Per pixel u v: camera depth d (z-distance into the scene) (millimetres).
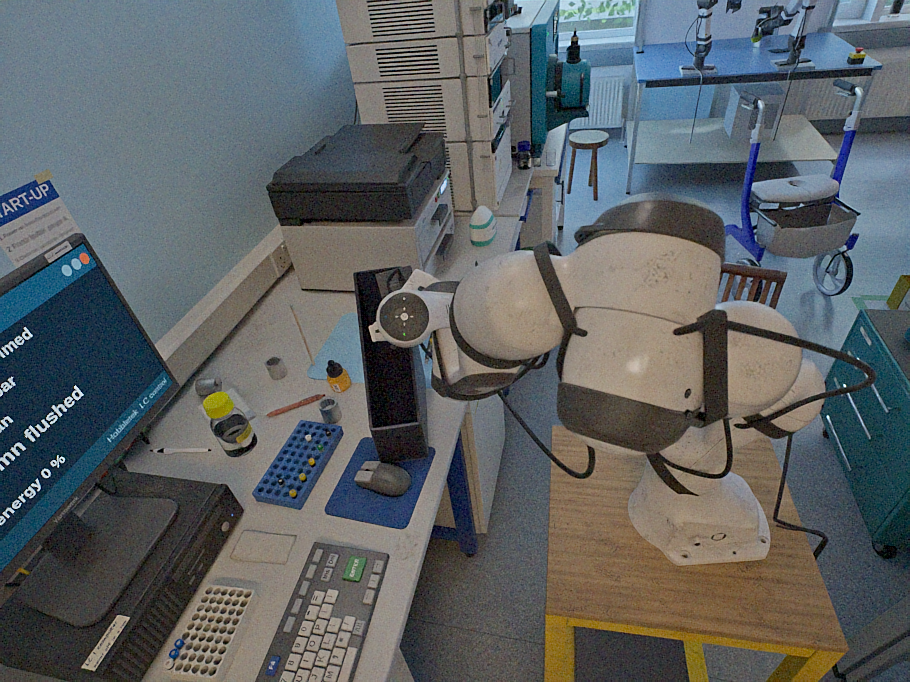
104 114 1071
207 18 1333
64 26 983
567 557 868
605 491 957
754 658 1502
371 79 1662
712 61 3547
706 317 382
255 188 1563
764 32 3422
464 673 1543
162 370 903
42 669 754
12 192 911
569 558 866
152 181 1197
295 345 1374
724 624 767
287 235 1450
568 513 930
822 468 1955
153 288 1218
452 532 1756
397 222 1439
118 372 818
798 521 877
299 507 973
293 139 1744
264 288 1547
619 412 384
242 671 771
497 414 1827
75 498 763
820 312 2645
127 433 842
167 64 1219
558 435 1069
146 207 1185
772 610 775
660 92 4464
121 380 824
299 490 1001
